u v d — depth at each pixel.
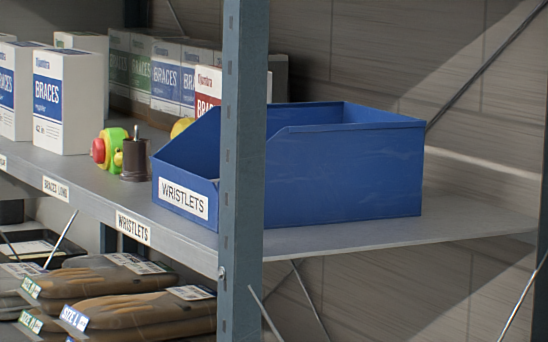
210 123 1.815
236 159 1.462
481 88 1.872
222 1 2.536
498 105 1.842
